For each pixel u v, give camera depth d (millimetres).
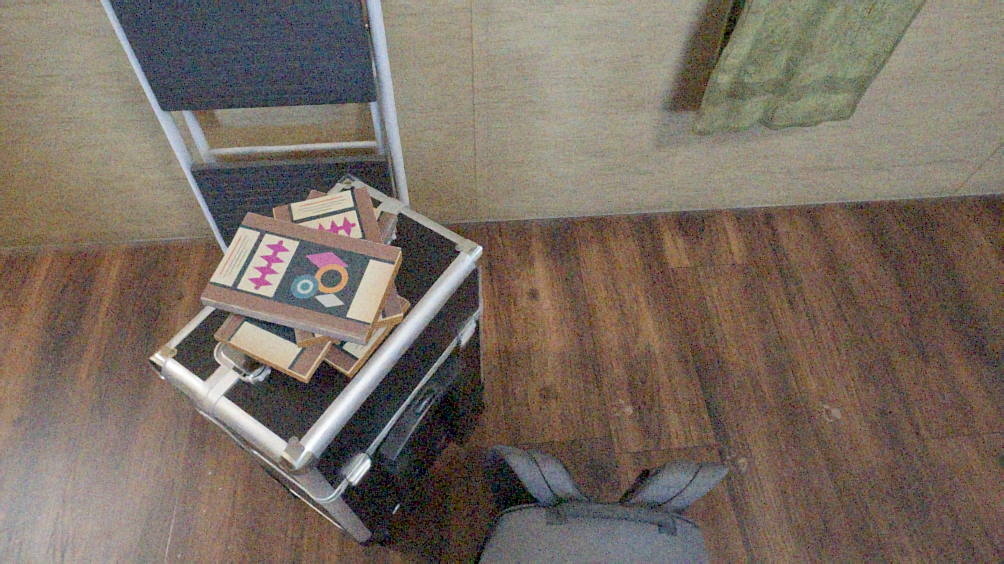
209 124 1133
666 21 1037
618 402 1216
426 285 730
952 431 1200
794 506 1115
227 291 617
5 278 1333
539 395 1219
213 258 1375
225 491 1103
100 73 1021
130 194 1267
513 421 1189
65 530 1060
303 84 960
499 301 1334
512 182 1345
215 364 668
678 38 1068
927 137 1343
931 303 1361
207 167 1066
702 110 1089
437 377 819
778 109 1095
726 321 1322
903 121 1293
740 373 1256
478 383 1077
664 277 1380
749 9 918
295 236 651
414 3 968
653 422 1195
